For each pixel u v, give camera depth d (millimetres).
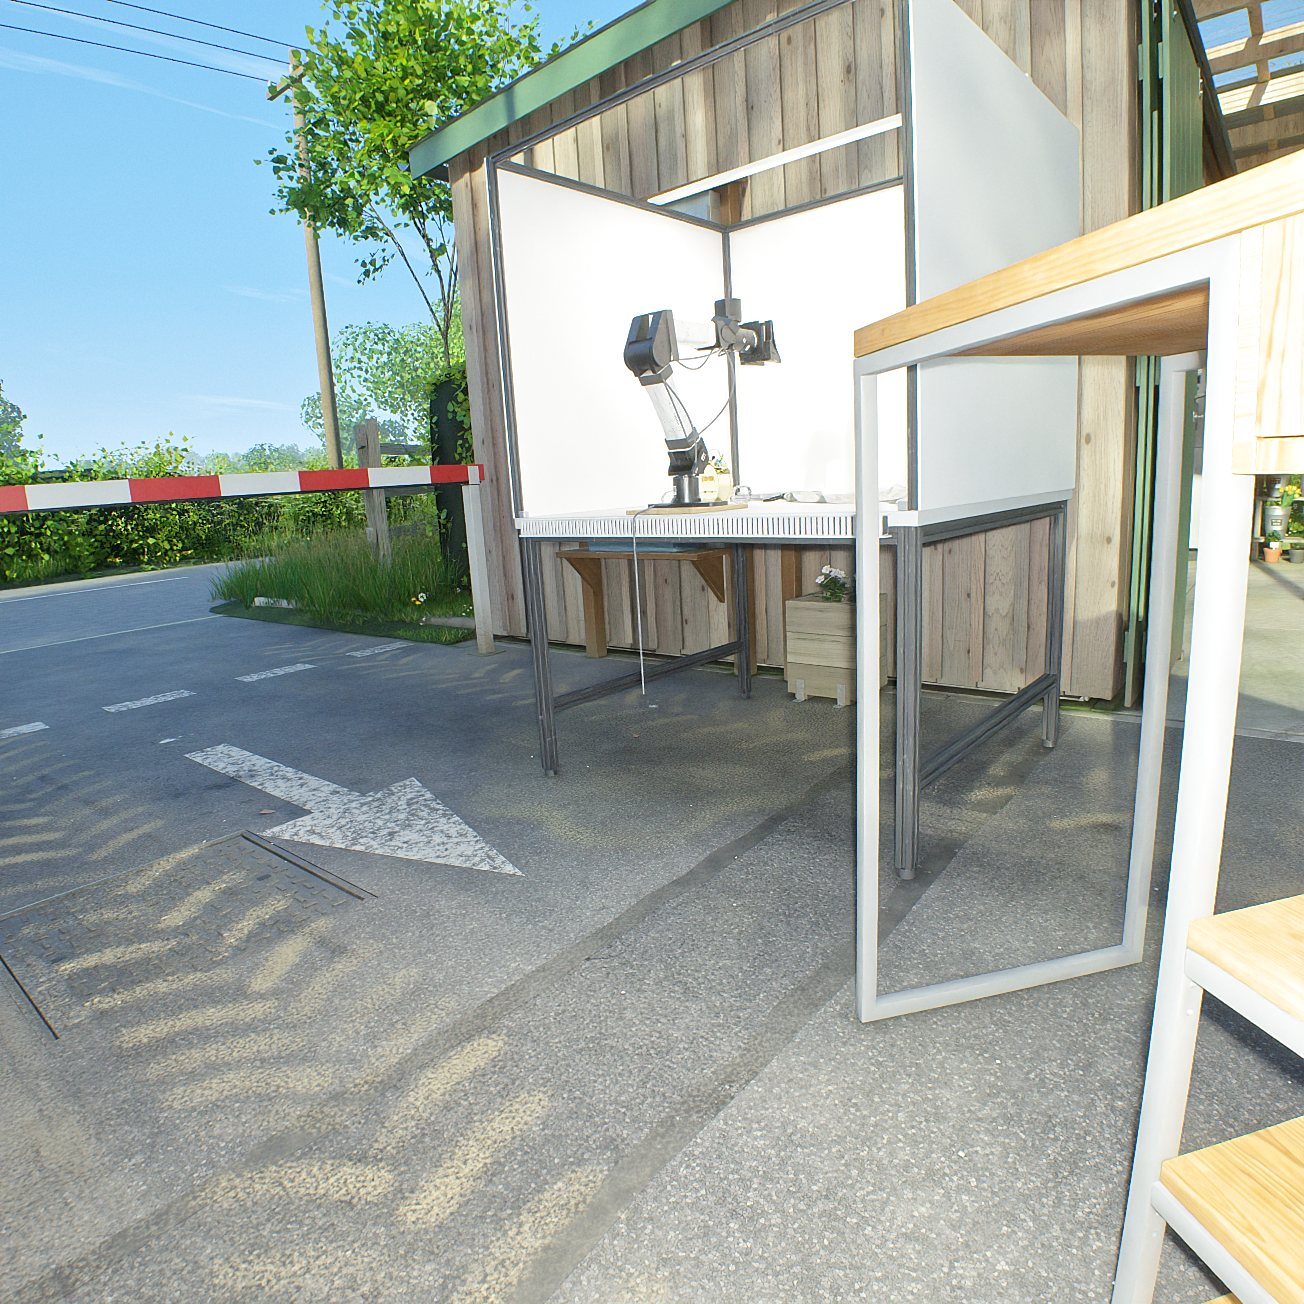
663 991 1320
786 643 3229
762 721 2745
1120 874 1583
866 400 1026
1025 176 1730
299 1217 912
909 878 1629
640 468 2560
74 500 2685
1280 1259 527
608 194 2323
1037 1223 849
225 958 1482
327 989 1368
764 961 1386
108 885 1794
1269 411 477
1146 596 2655
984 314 761
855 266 2479
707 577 3255
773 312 2698
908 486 1463
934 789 2078
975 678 2843
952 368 1510
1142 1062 1074
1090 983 1255
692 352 2693
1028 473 1884
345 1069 1167
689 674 3462
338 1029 1260
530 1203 924
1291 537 5941
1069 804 1928
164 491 2909
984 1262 810
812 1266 823
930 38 1344
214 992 1368
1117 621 2560
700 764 2371
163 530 11576
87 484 2711
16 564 10406
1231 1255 557
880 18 2602
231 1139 1035
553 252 2221
